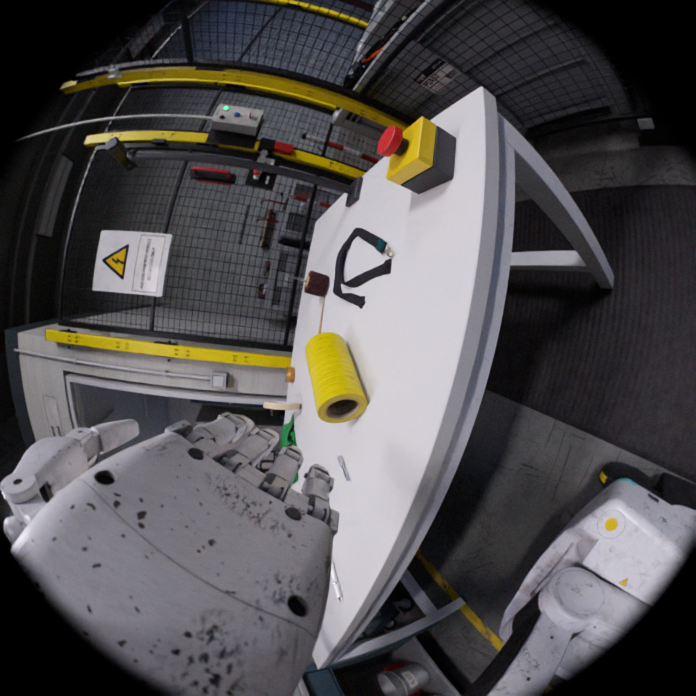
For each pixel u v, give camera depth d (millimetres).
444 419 228
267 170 420
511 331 892
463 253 217
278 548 52
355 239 479
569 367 648
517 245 862
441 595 888
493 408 937
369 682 636
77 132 1500
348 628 315
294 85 592
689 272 233
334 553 412
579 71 215
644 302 397
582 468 535
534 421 751
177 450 66
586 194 536
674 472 232
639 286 409
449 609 701
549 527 571
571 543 312
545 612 187
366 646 524
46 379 723
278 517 66
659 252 324
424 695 432
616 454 437
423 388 257
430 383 247
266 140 910
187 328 1812
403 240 317
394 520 264
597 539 237
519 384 834
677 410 272
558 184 266
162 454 59
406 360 290
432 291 258
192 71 418
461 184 217
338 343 413
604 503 263
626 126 270
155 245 867
